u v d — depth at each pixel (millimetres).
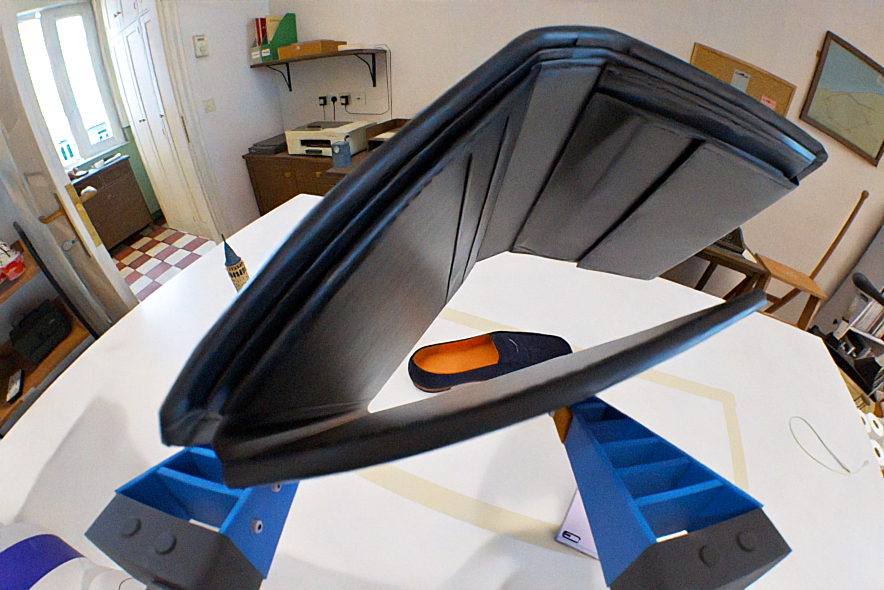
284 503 63
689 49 927
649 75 56
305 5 1338
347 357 66
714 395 470
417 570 292
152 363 475
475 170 61
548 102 66
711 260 1147
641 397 477
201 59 1186
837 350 1021
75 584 62
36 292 768
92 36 1257
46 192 468
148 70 1312
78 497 261
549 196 111
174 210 2227
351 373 76
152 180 2077
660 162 77
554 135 80
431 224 59
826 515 249
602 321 617
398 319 85
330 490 359
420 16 1264
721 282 1570
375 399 469
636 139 72
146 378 448
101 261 538
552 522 335
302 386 52
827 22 469
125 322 546
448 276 111
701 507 51
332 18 1371
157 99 1460
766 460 357
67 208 420
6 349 623
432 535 325
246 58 1446
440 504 355
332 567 286
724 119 59
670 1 820
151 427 382
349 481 371
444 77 1464
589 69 58
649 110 66
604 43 53
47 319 679
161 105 1486
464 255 112
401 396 476
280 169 1713
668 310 653
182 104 1215
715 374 508
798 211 1089
